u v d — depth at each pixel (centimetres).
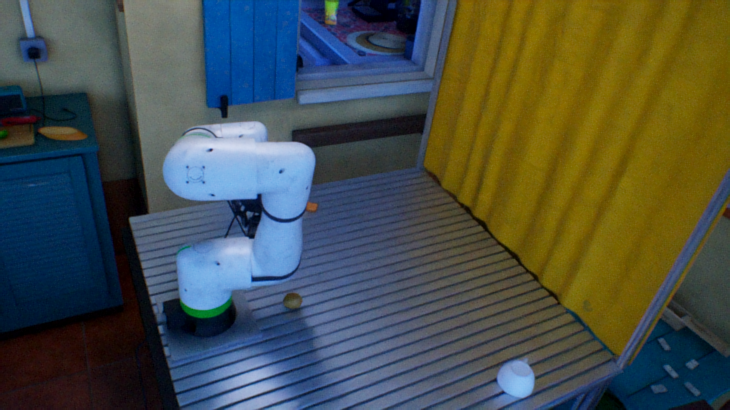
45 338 226.1
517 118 182.1
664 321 200.3
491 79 188.8
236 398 133.9
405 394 141.1
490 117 193.6
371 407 136.7
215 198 108.1
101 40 215.5
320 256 180.4
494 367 152.1
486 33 186.8
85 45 213.8
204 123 217.4
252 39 198.7
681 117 132.3
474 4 191.0
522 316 170.7
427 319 163.5
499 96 187.8
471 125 204.1
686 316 197.0
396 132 258.7
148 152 213.2
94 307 233.1
